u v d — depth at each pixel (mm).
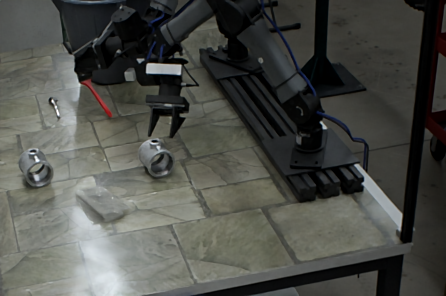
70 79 2813
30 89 2780
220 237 2039
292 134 2327
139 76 2368
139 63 2374
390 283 2026
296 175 2147
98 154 2405
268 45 2114
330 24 4946
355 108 4121
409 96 4169
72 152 2427
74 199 2229
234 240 2024
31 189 2288
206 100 2608
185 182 2247
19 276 1987
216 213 2120
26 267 2012
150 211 2153
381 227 2014
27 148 2468
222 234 2048
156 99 2299
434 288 3024
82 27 2627
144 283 1925
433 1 1641
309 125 2168
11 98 2739
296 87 2124
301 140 2186
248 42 2124
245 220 2085
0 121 2618
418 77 1740
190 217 2117
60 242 2081
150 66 2265
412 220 1922
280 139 2284
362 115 4061
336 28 4893
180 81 2315
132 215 2146
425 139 3836
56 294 1921
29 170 2253
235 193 2184
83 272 1977
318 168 2145
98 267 1987
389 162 3710
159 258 1994
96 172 2328
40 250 2061
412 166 1842
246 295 1963
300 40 4806
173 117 2281
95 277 1958
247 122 2440
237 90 2559
